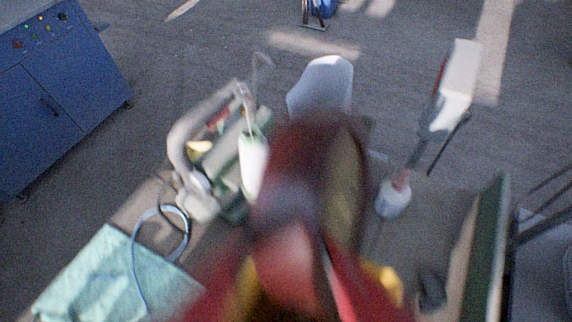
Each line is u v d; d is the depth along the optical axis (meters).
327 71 1.203
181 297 0.109
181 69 2.354
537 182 1.588
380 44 2.404
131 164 1.814
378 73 2.191
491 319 0.410
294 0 2.915
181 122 0.423
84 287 0.558
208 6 2.940
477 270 0.498
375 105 1.997
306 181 0.143
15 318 1.330
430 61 2.240
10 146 1.508
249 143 0.386
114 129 2.000
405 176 0.517
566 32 2.361
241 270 0.139
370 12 2.704
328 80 1.240
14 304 1.366
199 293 0.110
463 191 0.638
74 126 1.770
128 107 2.111
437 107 0.751
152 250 0.598
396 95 2.043
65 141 1.754
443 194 0.636
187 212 0.534
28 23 1.392
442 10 2.656
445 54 2.280
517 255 1.266
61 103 1.656
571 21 2.446
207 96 2.146
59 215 1.631
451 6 2.688
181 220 0.634
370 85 2.118
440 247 0.570
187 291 0.112
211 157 0.492
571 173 1.608
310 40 2.493
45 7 1.413
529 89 2.006
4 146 1.485
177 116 2.040
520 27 2.436
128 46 2.593
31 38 1.424
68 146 1.784
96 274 0.572
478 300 0.455
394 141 1.806
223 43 2.539
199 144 0.736
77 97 1.724
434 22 2.549
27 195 1.713
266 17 2.754
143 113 2.077
